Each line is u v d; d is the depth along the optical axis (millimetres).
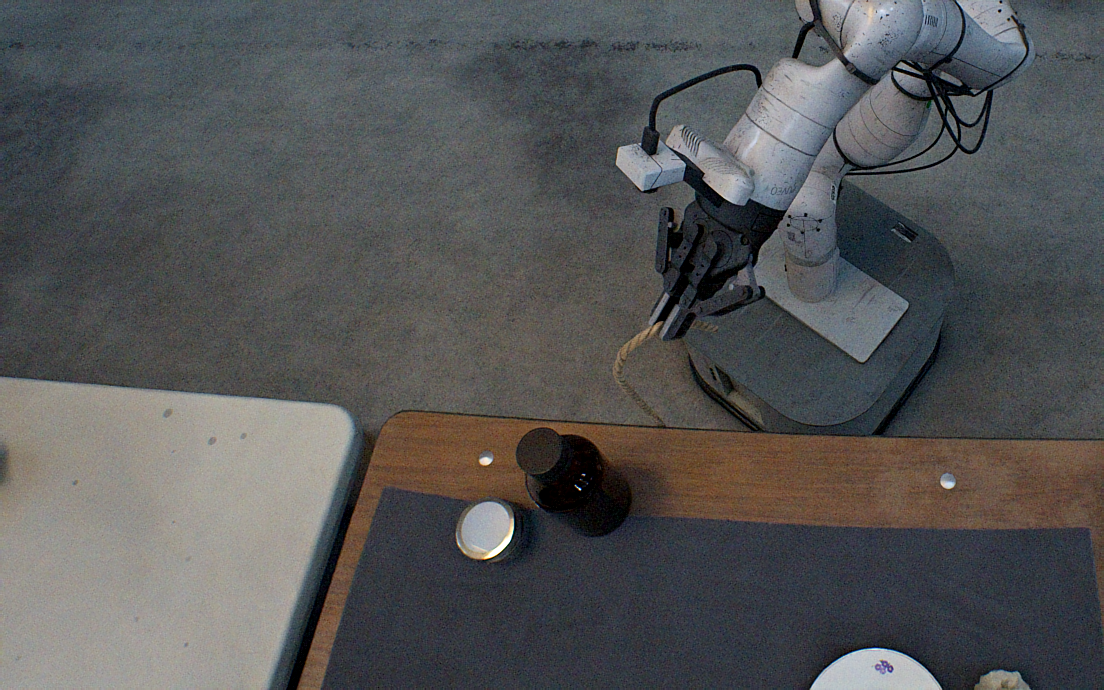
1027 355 1643
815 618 707
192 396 821
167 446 786
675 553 740
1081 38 2205
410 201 1864
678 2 2282
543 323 1678
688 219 639
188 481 765
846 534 753
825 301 1378
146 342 1630
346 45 2188
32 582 700
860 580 727
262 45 2193
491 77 2108
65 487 756
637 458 795
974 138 1986
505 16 2253
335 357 1620
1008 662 684
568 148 1962
